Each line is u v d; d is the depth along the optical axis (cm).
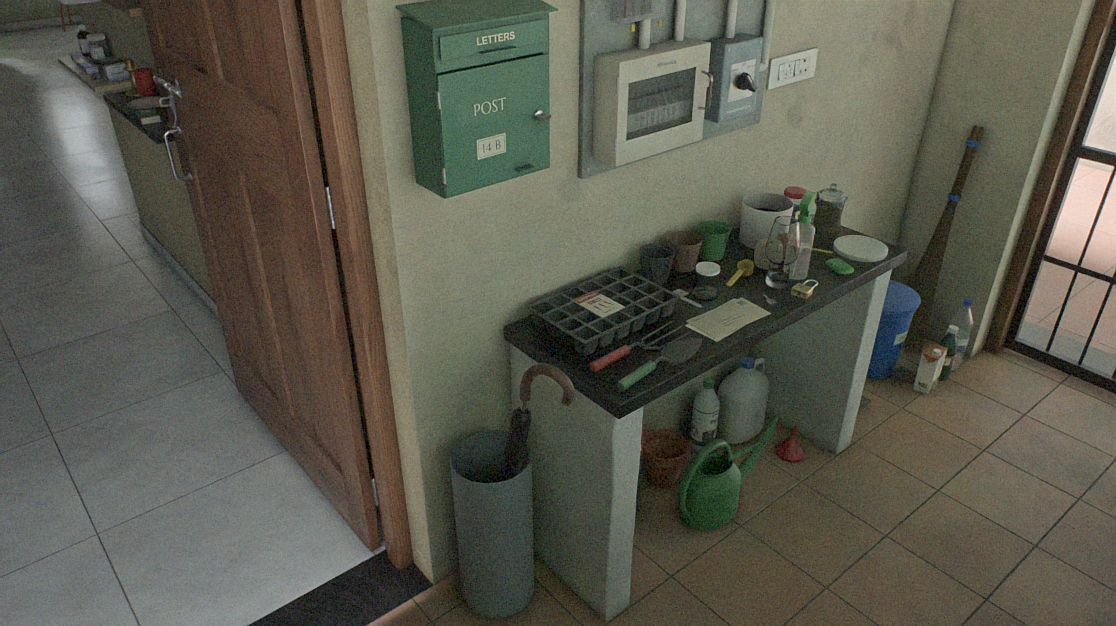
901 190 312.6
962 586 224.5
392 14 150.4
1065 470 264.6
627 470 191.2
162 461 269.5
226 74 196.8
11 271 384.7
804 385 271.6
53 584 225.9
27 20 838.5
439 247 179.3
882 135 286.0
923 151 307.1
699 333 198.7
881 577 227.3
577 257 209.5
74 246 407.4
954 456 270.6
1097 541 238.4
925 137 304.7
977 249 303.4
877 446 275.0
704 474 235.6
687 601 220.4
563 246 204.6
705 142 224.3
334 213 181.7
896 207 315.6
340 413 213.2
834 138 266.4
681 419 275.5
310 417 238.2
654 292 206.0
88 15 350.3
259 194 207.1
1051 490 256.7
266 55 173.2
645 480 261.1
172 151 315.5
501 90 159.0
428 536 216.0
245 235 226.9
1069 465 266.7
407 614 217.0
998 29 272.8
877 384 305.4
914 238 321.8
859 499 253.5
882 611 217.4
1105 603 219.5
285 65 164.5
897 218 320.1
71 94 637.9
